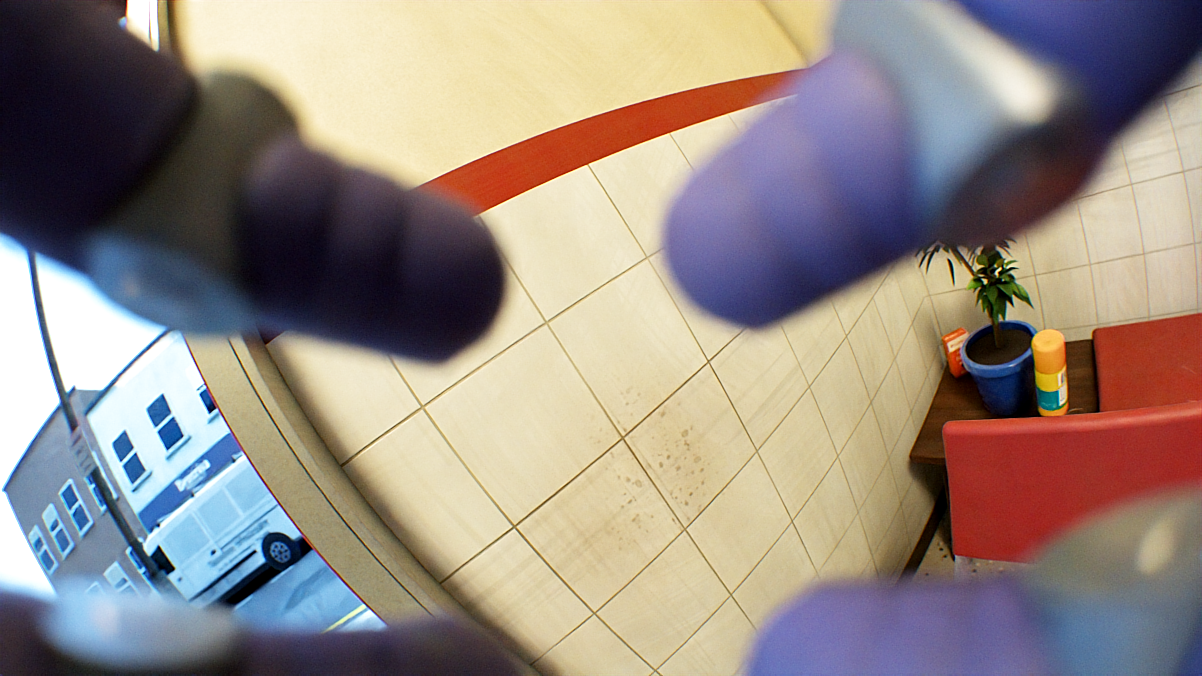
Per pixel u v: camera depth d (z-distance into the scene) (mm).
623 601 431
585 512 424
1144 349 305
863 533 657
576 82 472
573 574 409
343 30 341
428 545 350
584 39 486
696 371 503
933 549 804
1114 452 129
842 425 635
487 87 419
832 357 635
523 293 419
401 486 347
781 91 677
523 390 409
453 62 402
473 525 372
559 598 399
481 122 413
